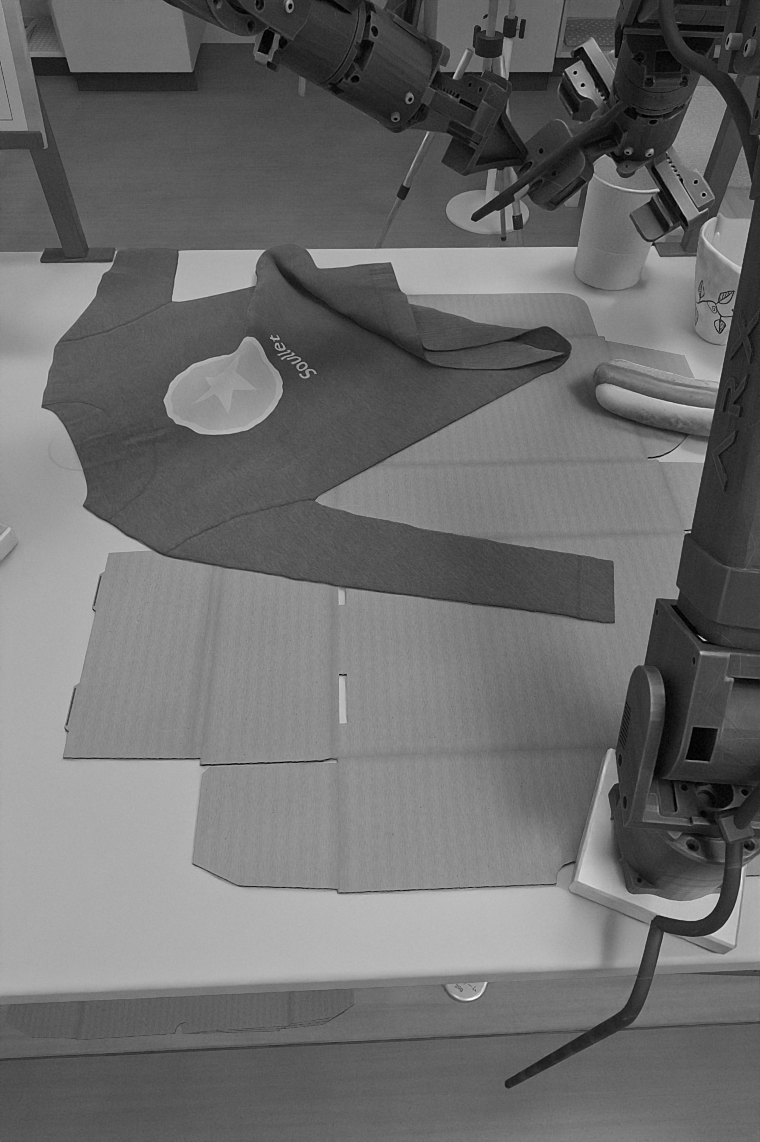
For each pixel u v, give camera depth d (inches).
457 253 30.66
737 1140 38.90
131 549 21.18
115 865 16.02
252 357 25.34
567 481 22.86
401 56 19.54
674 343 27.26
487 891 15.82
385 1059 40.79
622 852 15.15
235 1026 35.84
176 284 29.04
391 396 24.96
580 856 15.57
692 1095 40.02
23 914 15.42
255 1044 35.79
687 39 19.24
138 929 15.28
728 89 13.33
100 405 24.62
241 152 103.91
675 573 20.81
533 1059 40.89
